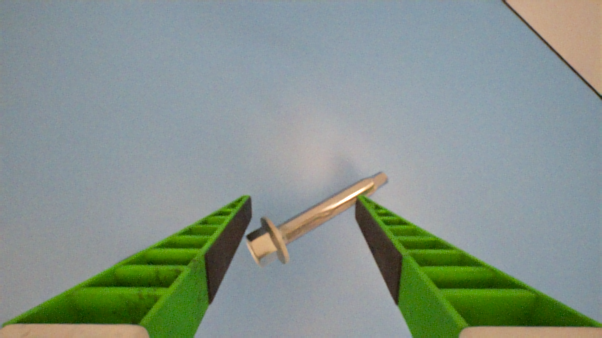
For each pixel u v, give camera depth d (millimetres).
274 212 221
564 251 206
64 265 236
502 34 206
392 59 212
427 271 70
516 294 60
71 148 233
